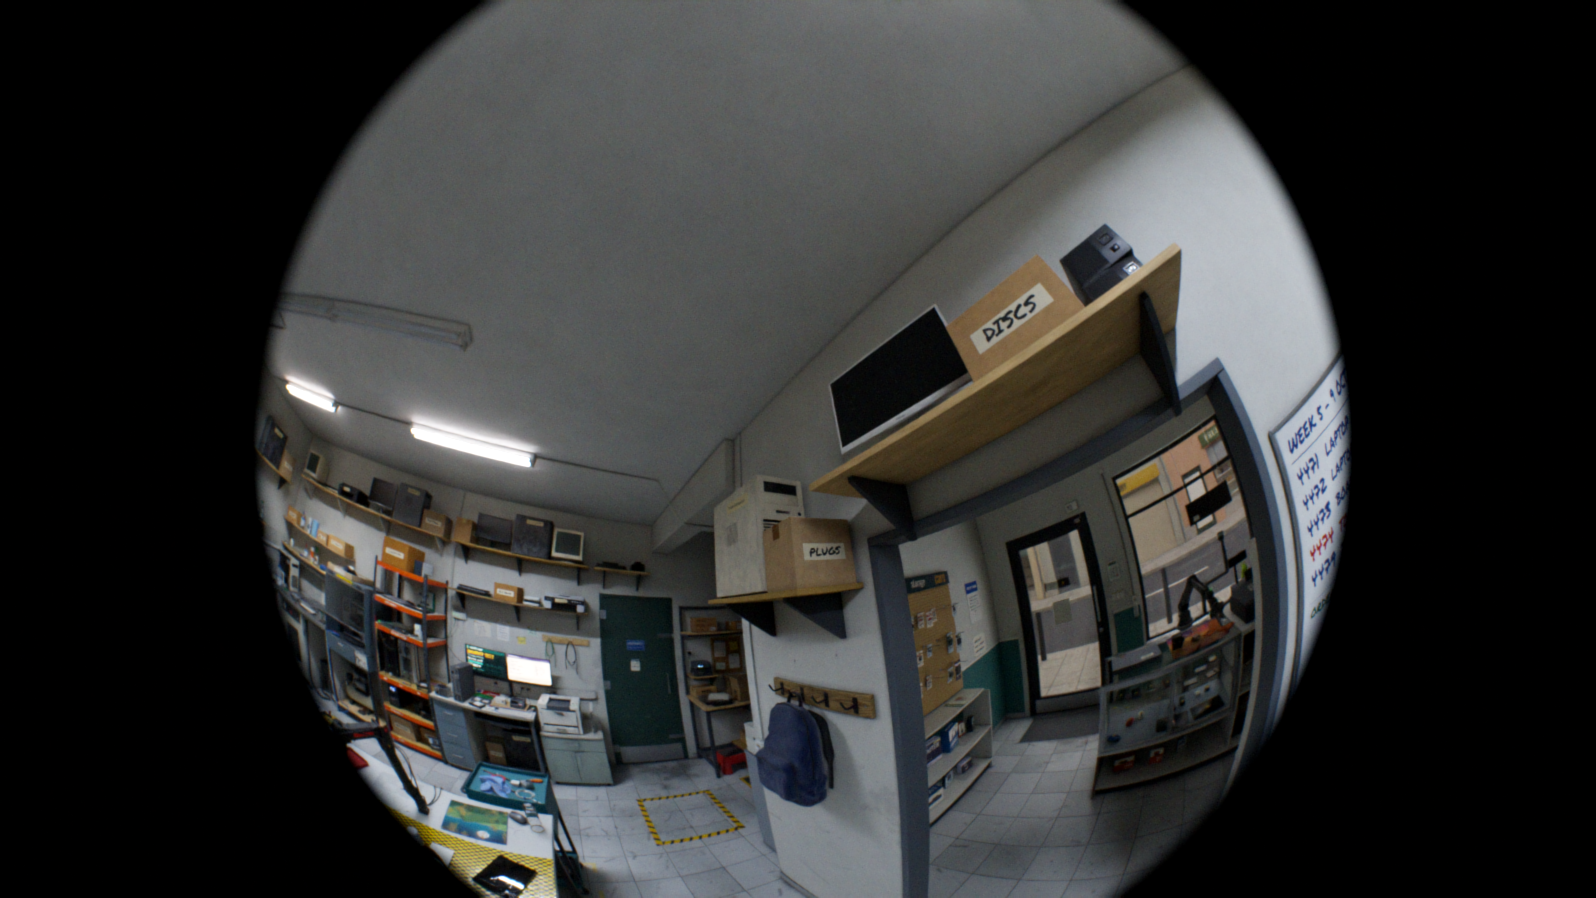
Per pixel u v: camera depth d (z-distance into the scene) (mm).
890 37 300
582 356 1181
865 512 1006
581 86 295
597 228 716
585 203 627
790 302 1139
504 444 1642
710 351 1313
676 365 1354
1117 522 2018
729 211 782
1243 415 170
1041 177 567
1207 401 1257
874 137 595
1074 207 496
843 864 520
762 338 1289
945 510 763
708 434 1912
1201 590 661
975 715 1856
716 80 408
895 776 608
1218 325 210
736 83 426
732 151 610
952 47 291
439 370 917
